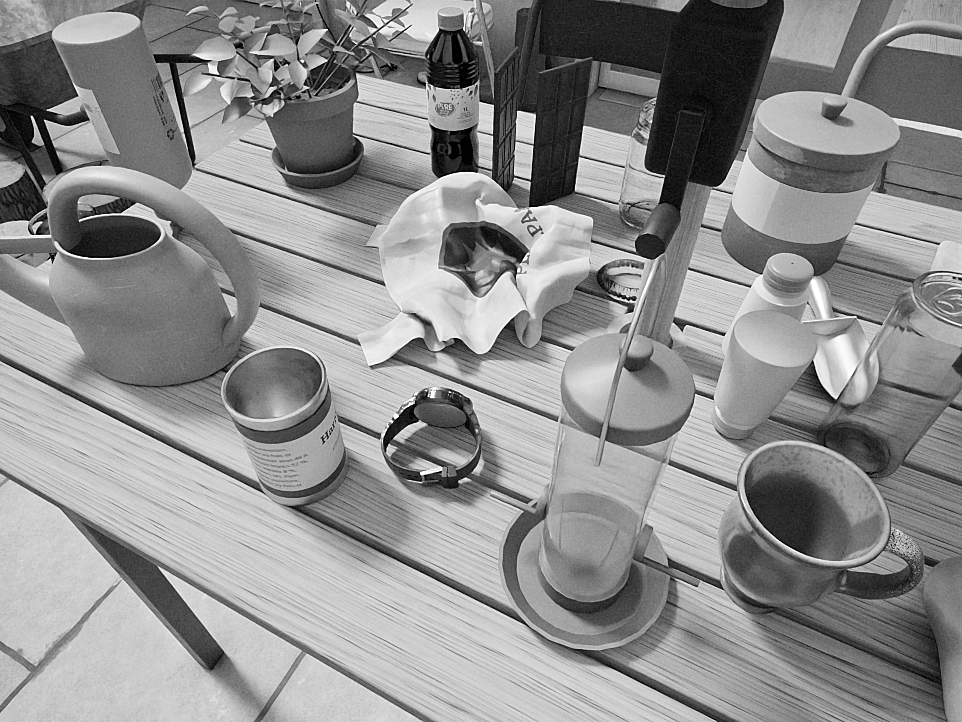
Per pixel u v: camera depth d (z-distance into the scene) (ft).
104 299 1.768
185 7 11.216
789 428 1.884
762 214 2.233
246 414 1.651
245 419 1.457
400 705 1.414
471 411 1.770
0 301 2.283
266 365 1.636
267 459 1.565
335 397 1.972
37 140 8.039
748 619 1.504
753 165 2.205
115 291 1.761
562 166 2.593
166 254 1.798
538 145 2.451
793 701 1.383
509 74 2.348
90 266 1.739
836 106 2.054
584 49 4.618
